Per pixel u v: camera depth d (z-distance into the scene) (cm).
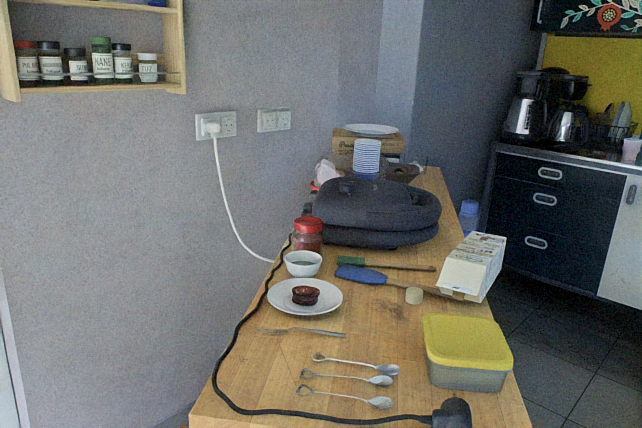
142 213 147.3
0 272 123.7
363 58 204.9
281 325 82.3
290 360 73.4
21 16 112.0
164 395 171.6
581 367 227.3
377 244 111.2
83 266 137.9
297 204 197.6
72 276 136.3
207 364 183.2
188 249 163.3
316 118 193.1
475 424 62.7
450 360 66.3
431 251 115.1
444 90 222.9
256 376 69.6
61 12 117.8
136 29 132.1
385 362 74.0
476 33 231.5
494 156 258.9
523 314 270.5
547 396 206.8
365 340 79.3
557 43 286.9
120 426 161.1
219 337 184.2
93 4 114.5
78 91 117.0
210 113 155.1
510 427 62.5
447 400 61.7
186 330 171.5
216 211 167.9
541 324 261.4
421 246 117.7
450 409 60.2
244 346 76.2
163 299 161.0
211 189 164.0
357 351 76.4
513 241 264.6
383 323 84.4
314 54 183.4
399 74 207.5
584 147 253.9
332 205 111.4
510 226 264.0
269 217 187.7
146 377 163.9
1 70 109.2
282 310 83.4
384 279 97.7
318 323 83.4
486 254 93.9
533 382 215.2
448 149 240.1
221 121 157.9
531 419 193.4
